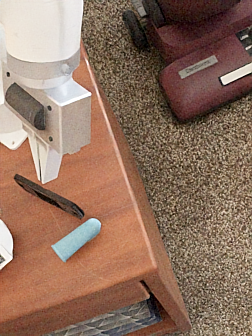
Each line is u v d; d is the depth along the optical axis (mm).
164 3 1287
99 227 766
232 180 1341
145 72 1494
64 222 804
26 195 831
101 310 863
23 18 602
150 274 767
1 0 620
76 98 652
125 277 759
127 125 1453
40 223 810
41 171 760
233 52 1371
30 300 771
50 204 818
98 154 832
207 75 1361
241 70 1352
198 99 1360
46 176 762
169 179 1374
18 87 697
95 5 1607
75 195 816
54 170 764
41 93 664
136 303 971
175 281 1181
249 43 1371
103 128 847
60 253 754
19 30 613
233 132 1384
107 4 1604
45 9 597
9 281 787
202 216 1324
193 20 1282
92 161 830
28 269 788
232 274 1261
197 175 1361
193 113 1379
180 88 1364
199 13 1258
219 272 1268
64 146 677
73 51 646
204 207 1329
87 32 1578
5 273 793
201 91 1358
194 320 1244
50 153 729
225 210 1323
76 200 813
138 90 1478
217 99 1374
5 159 860
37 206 821
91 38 1569
